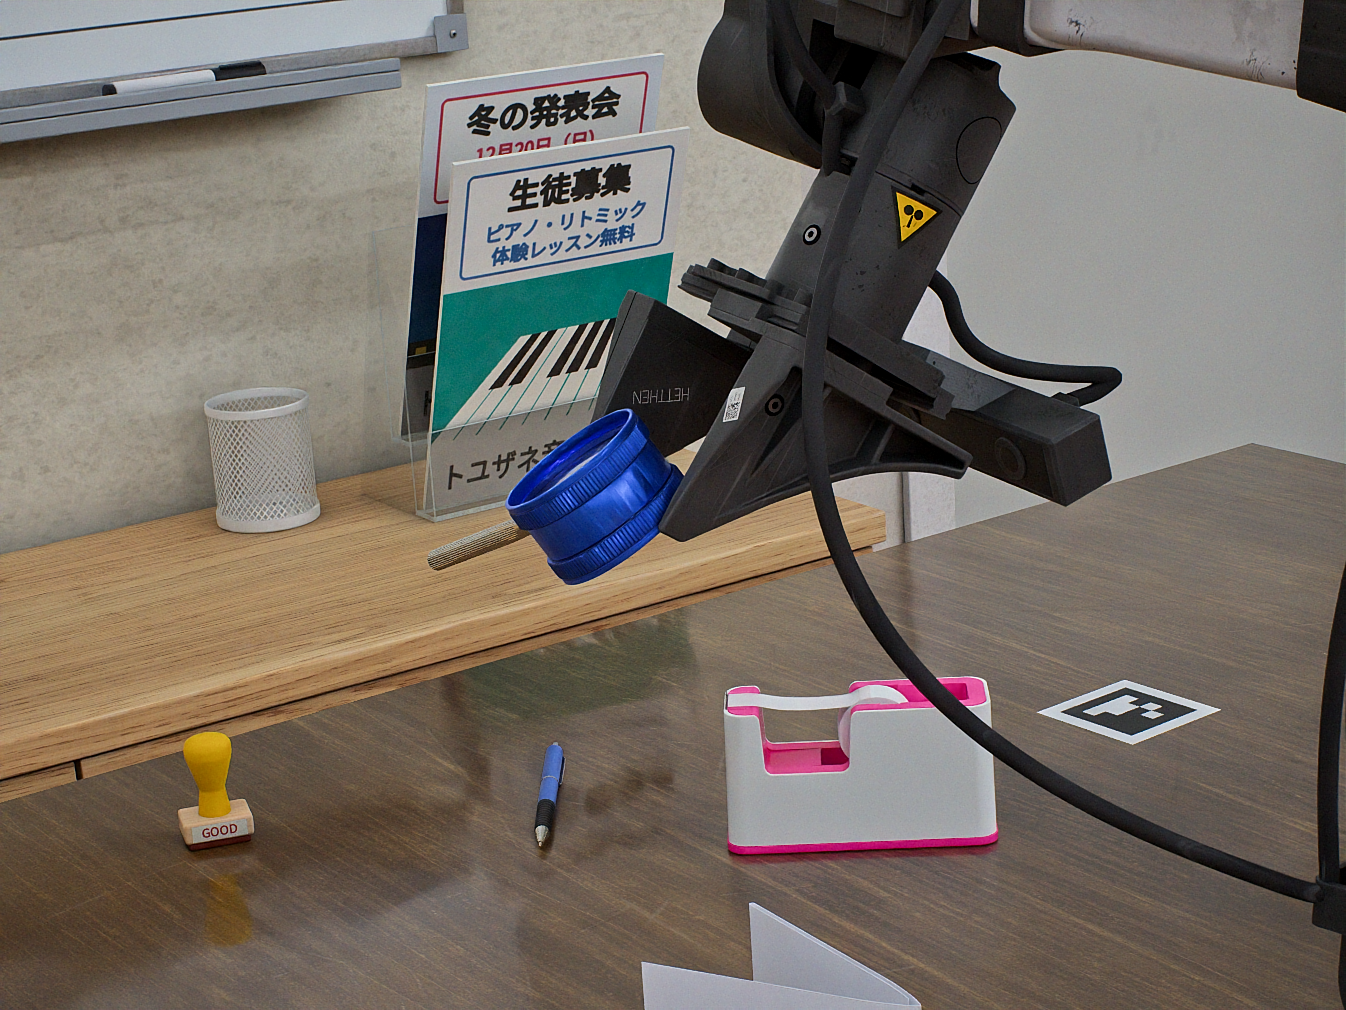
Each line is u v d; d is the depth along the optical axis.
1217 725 1.512
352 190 2.155
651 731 1.559
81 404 2.057
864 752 1.357
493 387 2.041
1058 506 1.959
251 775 1.529
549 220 1.989
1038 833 1.379
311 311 2.156
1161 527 1.891
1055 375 1.042
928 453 0.993
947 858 1.356
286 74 2.009
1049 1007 1.190
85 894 1.377
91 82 1.992
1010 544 1.874
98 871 1.406
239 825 1.427
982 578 1.803
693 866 1.366
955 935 1.268
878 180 0.974
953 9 0.887
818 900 1.316
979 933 1.268
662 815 1.434
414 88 2.169
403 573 1.918
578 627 1.868
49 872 1.408
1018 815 1.404
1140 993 1.197
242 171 2.097
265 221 2.117
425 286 2.012
